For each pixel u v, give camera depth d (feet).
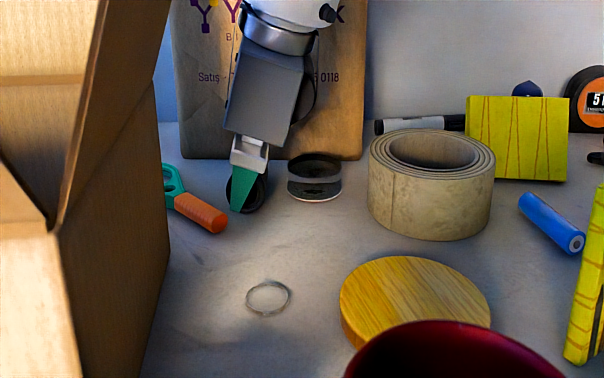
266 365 1.032
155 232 1.193
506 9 2.168
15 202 0.577
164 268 1.282
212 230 1.439
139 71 0.946
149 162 1.154
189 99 1.839
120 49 0.700
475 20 2.183
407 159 1.655
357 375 0.638
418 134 1.634
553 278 1.266
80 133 0.607
